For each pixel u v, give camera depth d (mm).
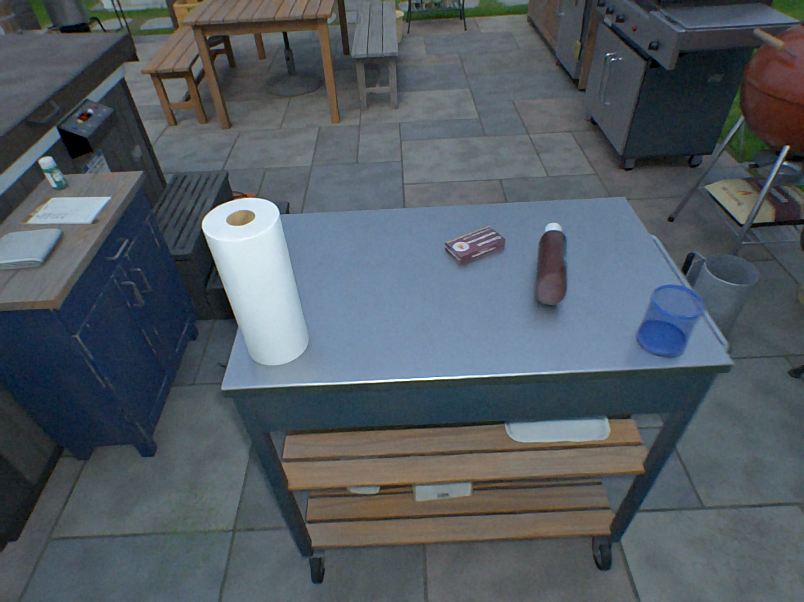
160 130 3855
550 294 988
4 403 1570
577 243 1156
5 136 1606
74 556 1578
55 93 1849
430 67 4605
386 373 905
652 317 883
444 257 1139
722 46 2301
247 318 850
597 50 3272
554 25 4515
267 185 3188
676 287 898
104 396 1566
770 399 1888
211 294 2220
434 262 1128
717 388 1934
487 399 953
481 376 894
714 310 2013
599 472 1178
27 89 1870
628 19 2725
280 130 3768
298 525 1291
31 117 1722
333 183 3171
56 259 1398
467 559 1524
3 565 1568
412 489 1519
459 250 1119
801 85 1838
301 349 940
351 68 4671
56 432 1688
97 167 2112
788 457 1718
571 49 4025
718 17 2332
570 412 989
